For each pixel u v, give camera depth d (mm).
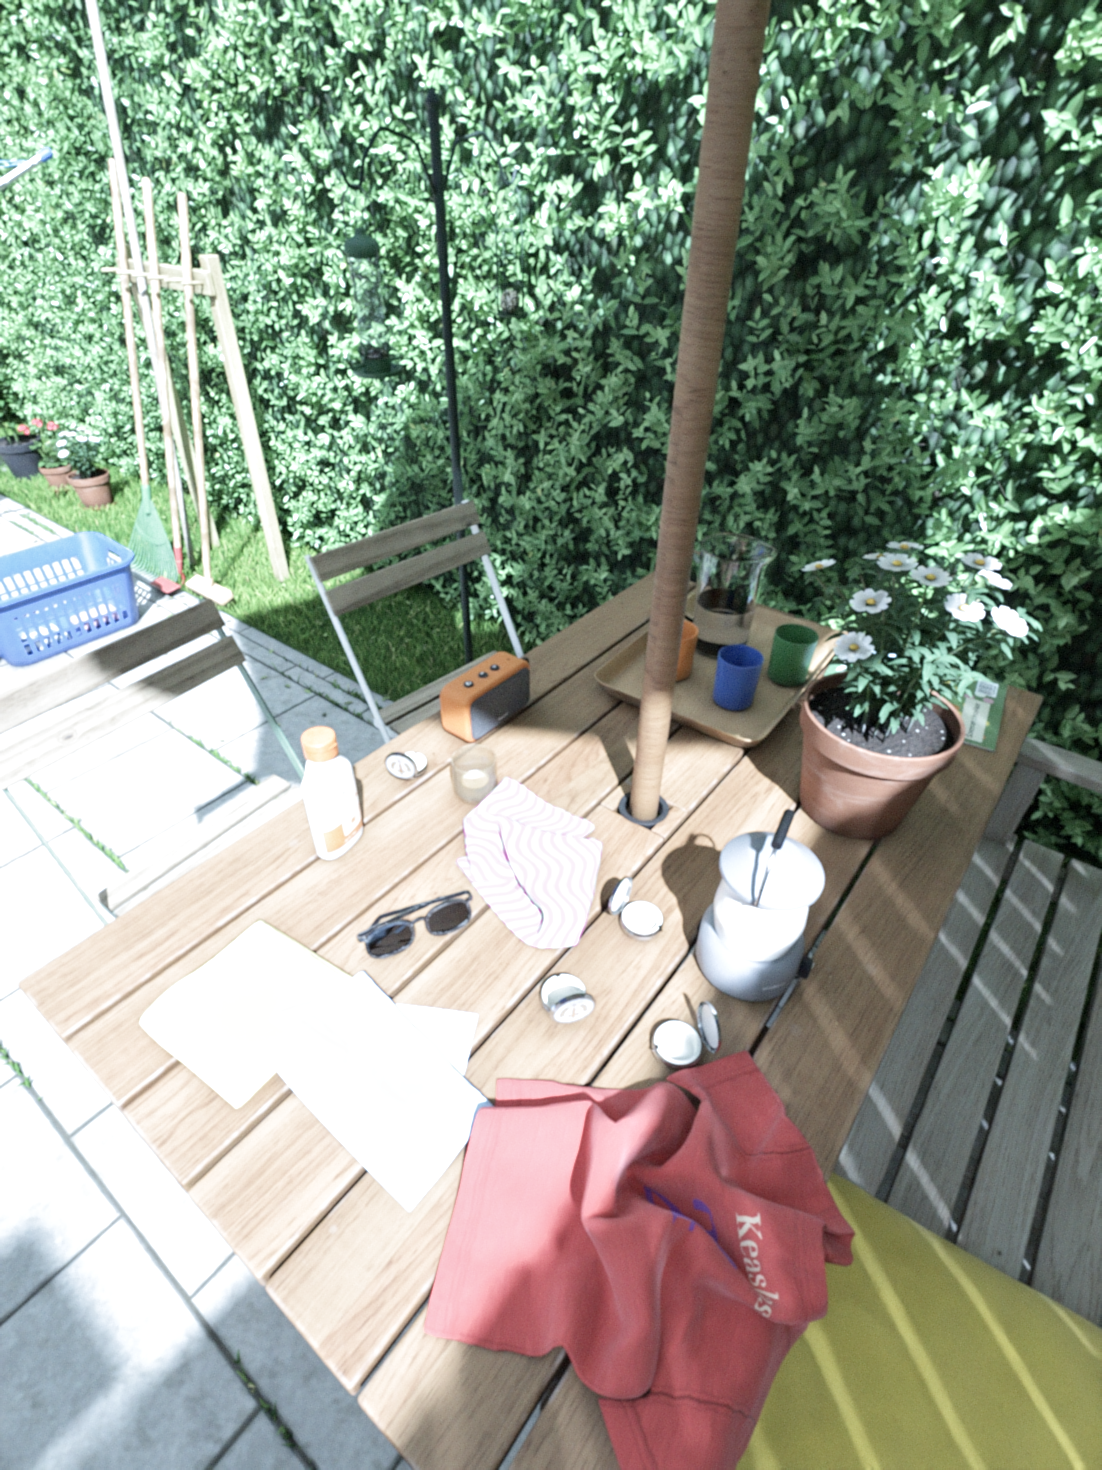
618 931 850
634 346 1943
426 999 779
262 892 889
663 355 1908
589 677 1264
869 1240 759
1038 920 1229
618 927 854
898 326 1492
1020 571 1557
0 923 1736
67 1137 1365
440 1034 747
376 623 2821
